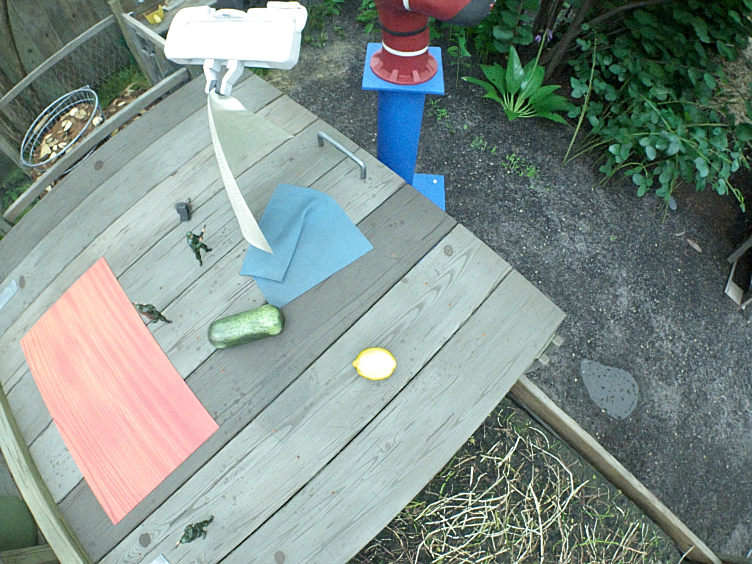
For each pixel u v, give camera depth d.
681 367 1.577
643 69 1.591
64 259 0.732
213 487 0.566
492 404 0.627
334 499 0.565
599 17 1.621
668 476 1.372
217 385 0.635
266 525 0.545
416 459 0.592
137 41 1.422
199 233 0.754
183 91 0.937
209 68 0.443
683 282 1.761
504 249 1.823
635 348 1.622
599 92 1.906
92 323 0.671
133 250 0.739
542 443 0.890
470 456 0.861
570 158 2.069
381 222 0.764
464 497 0.807
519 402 1.018
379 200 0.784
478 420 0.616
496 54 2.246
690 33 1.310
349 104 2.206
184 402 0.618
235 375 0.643
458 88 2.280
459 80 2.312
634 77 1.707
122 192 0.801
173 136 0.866
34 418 0.589
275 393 0.632
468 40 2.518
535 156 2.065
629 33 1.615
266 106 0.900
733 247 1.852
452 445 0.601
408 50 0.955
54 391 0.612
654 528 0.747
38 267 0.724
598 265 1.793
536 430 0.913
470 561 0.711
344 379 0.643
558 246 1.834
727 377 1.542
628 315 1.688
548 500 0.785
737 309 1.688
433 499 0.787
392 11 0.832
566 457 0.863
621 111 2.006
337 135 0.856
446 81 2.305
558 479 0.797
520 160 2.047
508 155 2.060
